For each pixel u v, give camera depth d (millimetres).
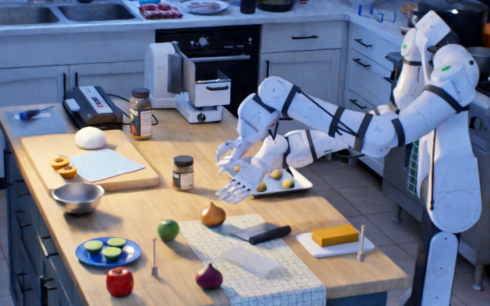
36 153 3814
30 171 3739
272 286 2999
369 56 6052
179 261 3131
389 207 5919
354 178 6302
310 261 3165
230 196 3599
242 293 2950
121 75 5877
